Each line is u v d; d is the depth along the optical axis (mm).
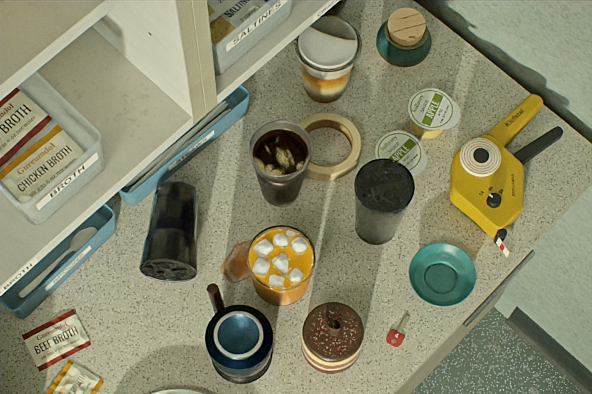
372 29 1737
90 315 1543
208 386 1504
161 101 1143
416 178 1633
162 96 1145
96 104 1141
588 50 1537
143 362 1517
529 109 1641
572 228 1954
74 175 1054
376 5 1755
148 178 1563
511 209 1568
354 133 1635
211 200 1616
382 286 1565
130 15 1050
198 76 1076
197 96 1107
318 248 1587
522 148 1621
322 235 1595
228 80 1154
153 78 1142
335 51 1558
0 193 1100
